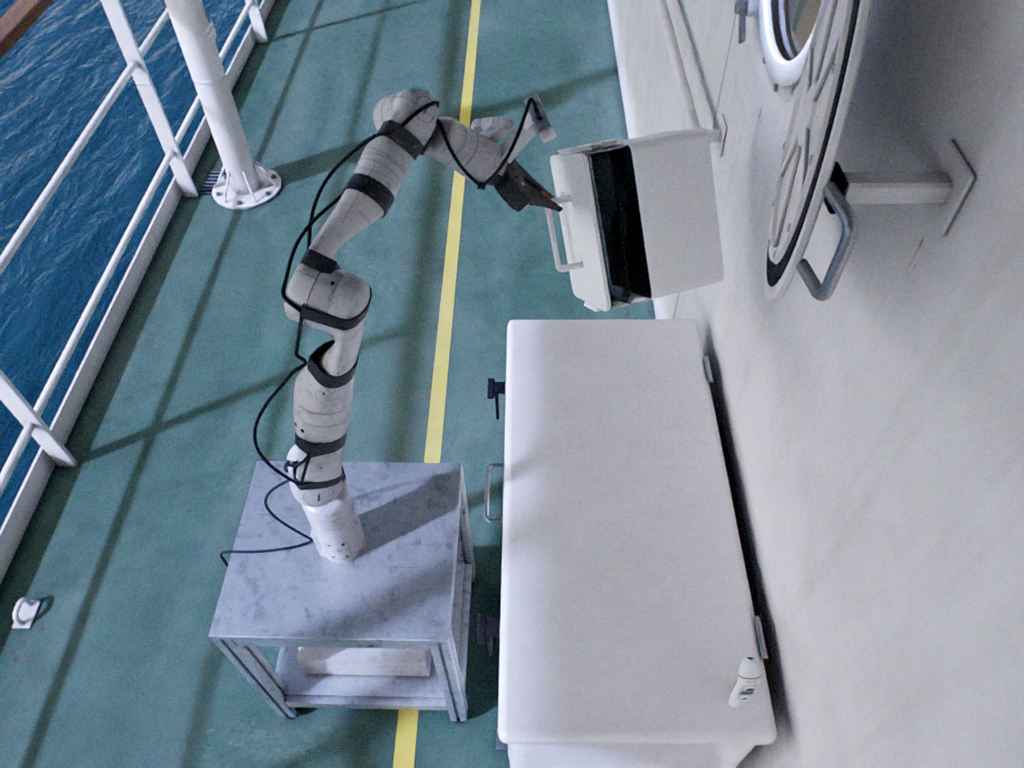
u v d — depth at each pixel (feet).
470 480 7.727
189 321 9.245
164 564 7.185
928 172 2.703
